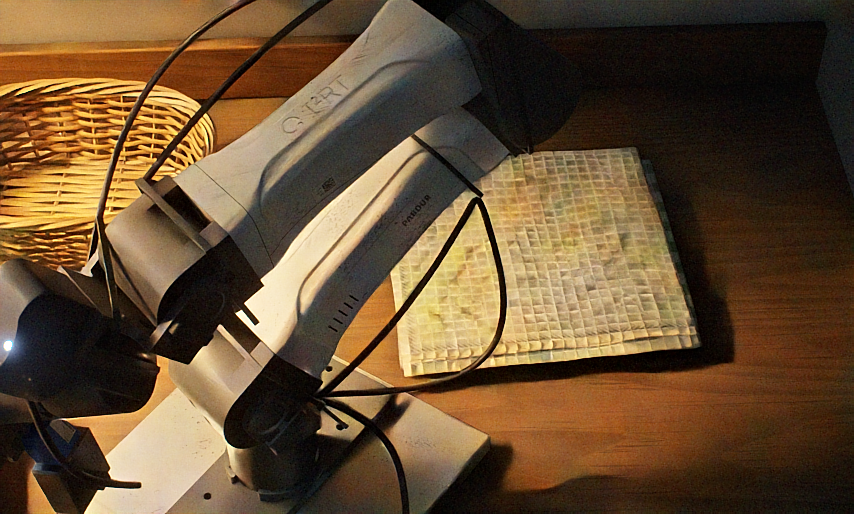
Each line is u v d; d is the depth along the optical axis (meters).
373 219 0.930
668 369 1.136
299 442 0.998
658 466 1.072
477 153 0.938
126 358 0.847
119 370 0.849
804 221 1.249
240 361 0.936
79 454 0.945
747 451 1.080
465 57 0.874
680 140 1.325
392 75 0.864
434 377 1.135
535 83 0.912
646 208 1.235
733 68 1.364
